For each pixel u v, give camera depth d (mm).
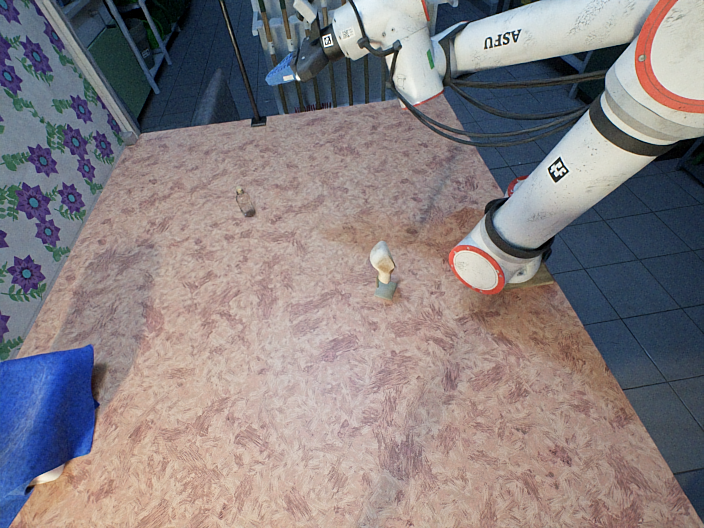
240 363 724
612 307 1595
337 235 930
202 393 691
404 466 585
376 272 843
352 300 799
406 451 599
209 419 658
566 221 468
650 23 273
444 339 721
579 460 570
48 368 644
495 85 513
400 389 665
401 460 591
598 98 364
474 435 606
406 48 526
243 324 782
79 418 647
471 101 560
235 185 1102
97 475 614
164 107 3200
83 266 934
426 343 719
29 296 828
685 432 1263
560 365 669
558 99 2744
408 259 860
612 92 331
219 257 915
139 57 3121
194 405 677
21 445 561
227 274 877
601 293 1643
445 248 873
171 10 4184
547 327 720
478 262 605
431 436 610
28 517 582
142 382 715
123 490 596
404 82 558
